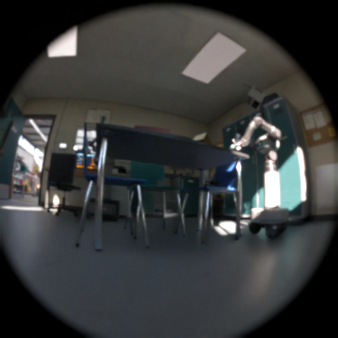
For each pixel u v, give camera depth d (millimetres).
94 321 224
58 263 496
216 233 1541
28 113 2557
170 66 2302
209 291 424
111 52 1879
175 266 679
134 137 999
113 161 2265
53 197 2730
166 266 676
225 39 1473
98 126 827
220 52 1775
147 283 490
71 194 2789
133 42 1711
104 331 196
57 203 2752
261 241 1037
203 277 545
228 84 2596
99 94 3083
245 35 1296
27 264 370
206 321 259
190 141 1042
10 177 2285
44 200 2635
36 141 7300
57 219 1545
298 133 1617
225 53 1771
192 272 604
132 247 964
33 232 801
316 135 1492
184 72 2398
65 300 270
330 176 1253
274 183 1212
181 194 3384
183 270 629
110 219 2296
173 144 1102
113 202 2080
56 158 1897
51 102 2830
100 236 815
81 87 2720
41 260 460
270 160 1267
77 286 371
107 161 2243
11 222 818
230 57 1834
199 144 1068
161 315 296
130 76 2573
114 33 1466
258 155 2201
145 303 353
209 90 2901
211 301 358
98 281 446
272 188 1213
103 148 877
